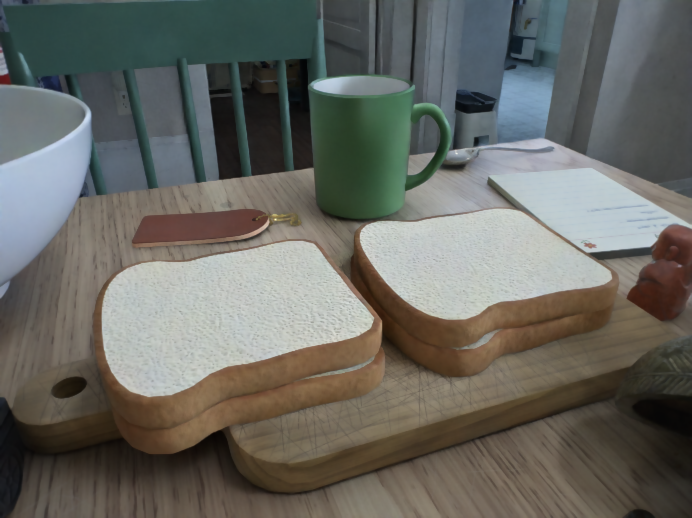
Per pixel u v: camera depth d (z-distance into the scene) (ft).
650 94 5.602
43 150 0.869
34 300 1.099
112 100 7.507
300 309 0.808
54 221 0.968
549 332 0.860
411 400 0.763
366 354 0.761
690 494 0.703
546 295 0.837
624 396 0.690
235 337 0.750
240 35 2.440
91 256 1.257
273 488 0.694
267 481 0.691
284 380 0.724
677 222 1.343
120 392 0.658
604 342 0.875
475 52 9.905
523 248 0.970
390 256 0.947
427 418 0.734
